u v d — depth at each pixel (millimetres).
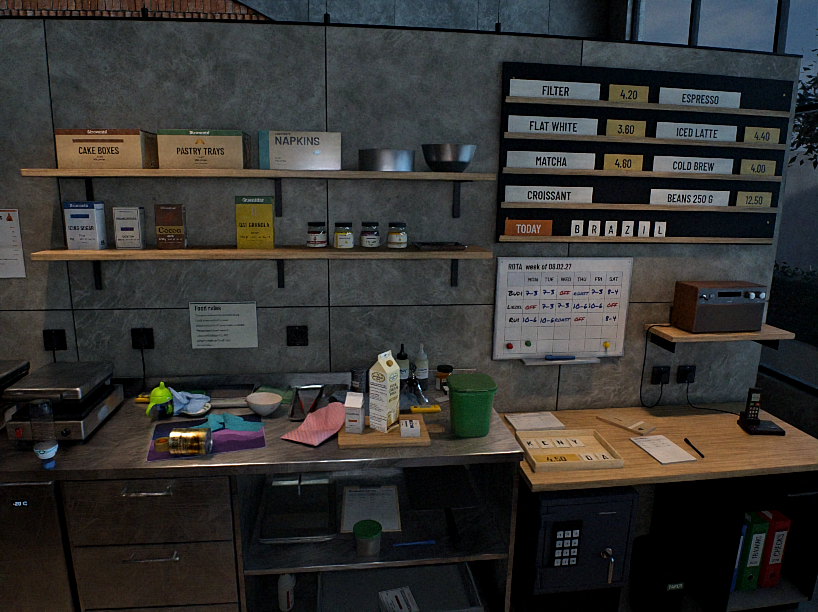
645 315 2395
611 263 2306
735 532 2045
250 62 1982
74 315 2096
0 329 2071
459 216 2193
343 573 2264
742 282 2318
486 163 2167
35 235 2015
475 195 2189
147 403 2062
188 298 2137
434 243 2145
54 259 1809
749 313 2247
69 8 5344
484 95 2110
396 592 2077
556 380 2409
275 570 1754
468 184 2176
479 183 2181
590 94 2134
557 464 1898
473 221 2211
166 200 2049
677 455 2006
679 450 2046
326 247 2062
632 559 2217
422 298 2254
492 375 2366
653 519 2609
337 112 2057
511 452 1727
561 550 1963
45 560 1646
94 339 2125
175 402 1955
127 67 1933
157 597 1697
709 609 2193
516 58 2094
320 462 1654
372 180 2127
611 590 2070
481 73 2090
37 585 1660
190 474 1611
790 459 1987
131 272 2089
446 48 2055
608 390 2452
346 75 2032
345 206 2136
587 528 1970
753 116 2242
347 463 1665
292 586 2075
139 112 1971
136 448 1704
